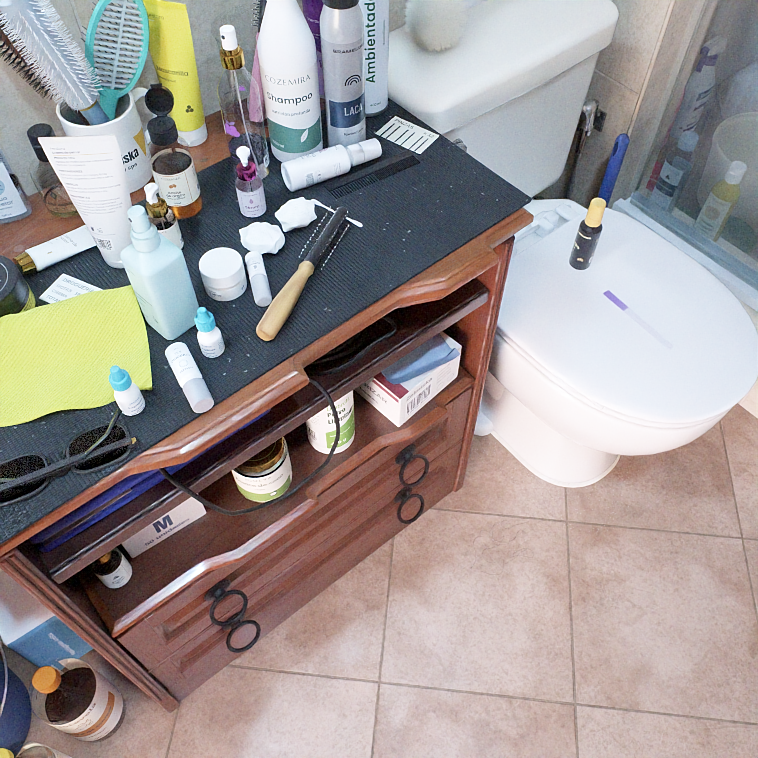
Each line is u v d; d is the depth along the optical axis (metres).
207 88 0.982
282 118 0.863
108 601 0.931
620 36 1.333
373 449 1.061
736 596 1.338
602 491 1.459
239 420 0.717
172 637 1.042
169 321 0.737
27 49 0.731
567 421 1.176
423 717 1.222
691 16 1.291
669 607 1.327
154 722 1.218
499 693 1.243
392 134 0.953
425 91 0.998
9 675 1.162
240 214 0.869
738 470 1.485
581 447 1.374
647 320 1.155
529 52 1.052
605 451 1.213
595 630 1.303
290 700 1.237
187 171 0.815
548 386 1.147
